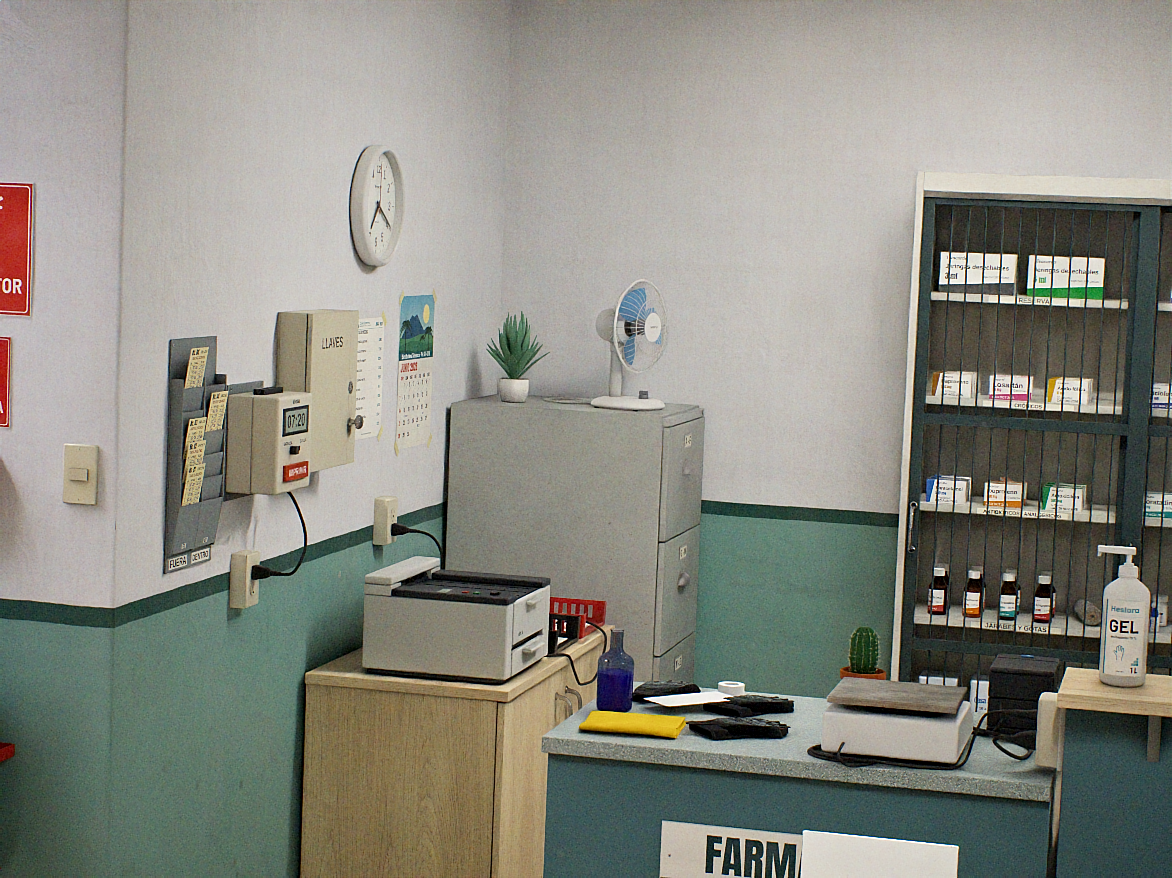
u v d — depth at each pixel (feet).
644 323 21.745
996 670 14.734
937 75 22.024
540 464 21.552
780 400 22.609
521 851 18.901
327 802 18.615
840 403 22.467
